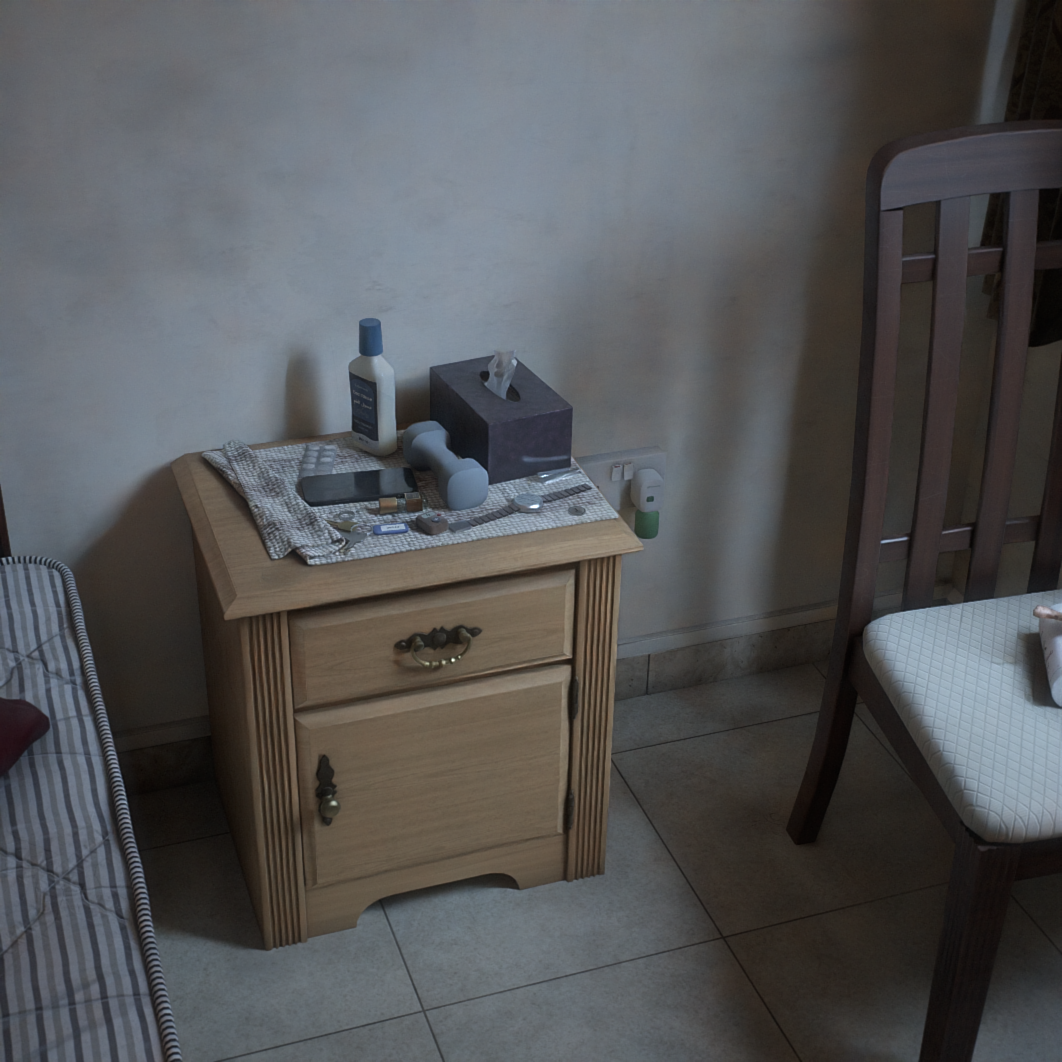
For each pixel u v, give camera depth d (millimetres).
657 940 2334
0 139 2062
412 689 2188
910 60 2434
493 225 2339
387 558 2093
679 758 2685
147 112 2106
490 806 2307
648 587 2742
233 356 2303
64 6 2013
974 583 2280
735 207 2454
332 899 2303
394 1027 2187
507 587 2143
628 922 2363
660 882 2435
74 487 2317
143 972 1589
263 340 2306
